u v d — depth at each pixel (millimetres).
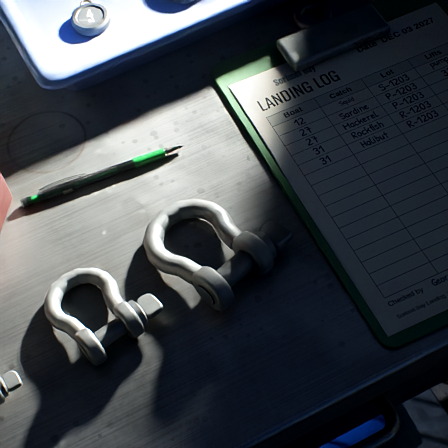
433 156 767
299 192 755
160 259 712
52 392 677
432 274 705
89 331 672
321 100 808
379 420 1303
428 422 1319
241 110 810
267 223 722
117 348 693
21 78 852
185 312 707
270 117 801
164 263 709
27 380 684
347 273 711
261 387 669
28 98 838
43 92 841
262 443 651
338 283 712
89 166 791
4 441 659
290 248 732
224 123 808
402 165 764
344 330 690
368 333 687
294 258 727
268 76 828
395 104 800
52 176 787
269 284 716
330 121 795
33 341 701
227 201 762
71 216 763
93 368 685
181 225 751
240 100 814
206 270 685
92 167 790
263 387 669
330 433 801
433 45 835
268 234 715
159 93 832
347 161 770
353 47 835
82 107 828
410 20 854
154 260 716
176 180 777
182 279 723
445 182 752
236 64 840
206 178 776
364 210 742
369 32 834
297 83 821
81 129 814
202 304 709
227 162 784
